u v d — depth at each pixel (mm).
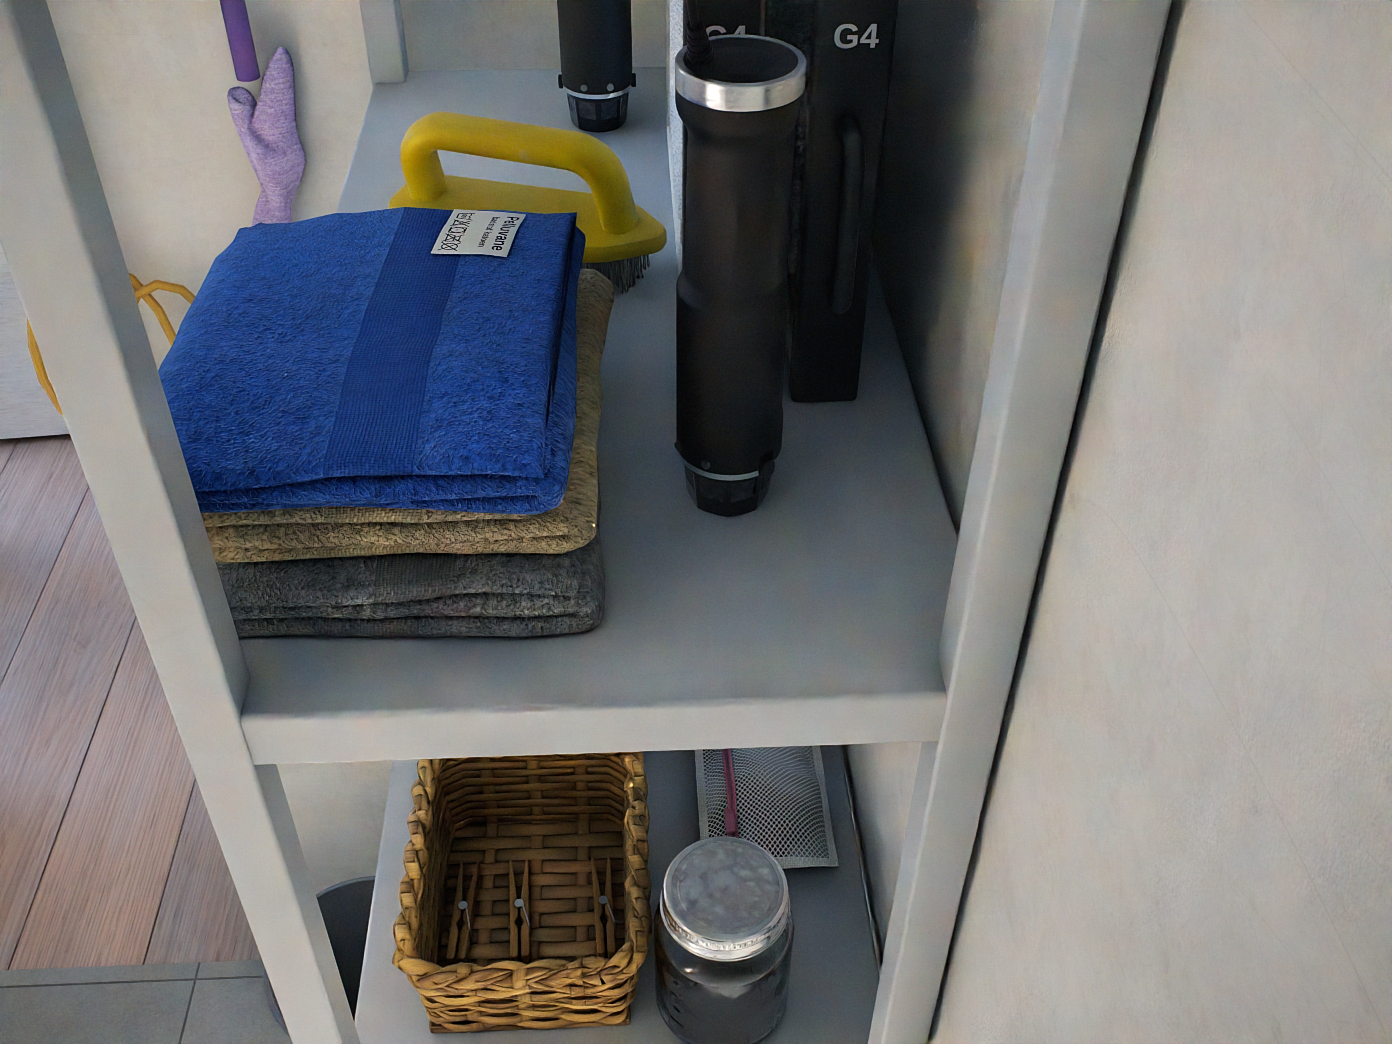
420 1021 838
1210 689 365
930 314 691
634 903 807
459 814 928
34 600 2358
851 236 604
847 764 1011
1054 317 430
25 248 398
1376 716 283
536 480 510
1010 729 563
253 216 1096
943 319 663
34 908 1898
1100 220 409
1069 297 426
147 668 2239
